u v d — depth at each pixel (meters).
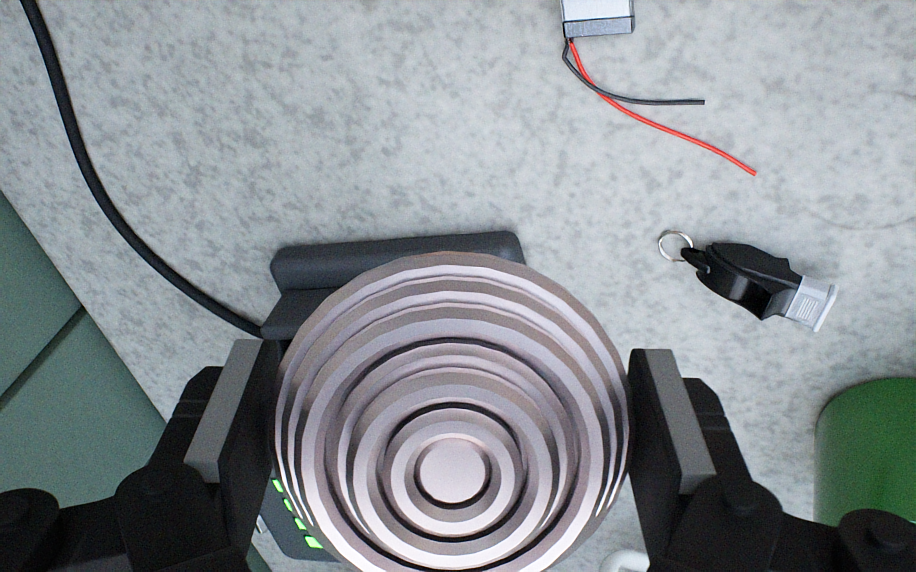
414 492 0.147
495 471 0.146
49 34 0.405
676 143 0.353
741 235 0.370
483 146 0.378
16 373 0.493
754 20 0.316
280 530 0.393
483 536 0.150
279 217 0.435
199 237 0.459
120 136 0.431
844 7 0.305
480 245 0.394
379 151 0.395
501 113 0.366
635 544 0.514
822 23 0.310
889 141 0.329
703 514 0.125
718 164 0.354
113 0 0.385
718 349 0.410
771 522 0.124
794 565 0.124
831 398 0.410
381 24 0.357
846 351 0.392
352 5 0.355
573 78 0.348
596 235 0.390
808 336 0.392
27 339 0.501
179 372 0.533
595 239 0.392
